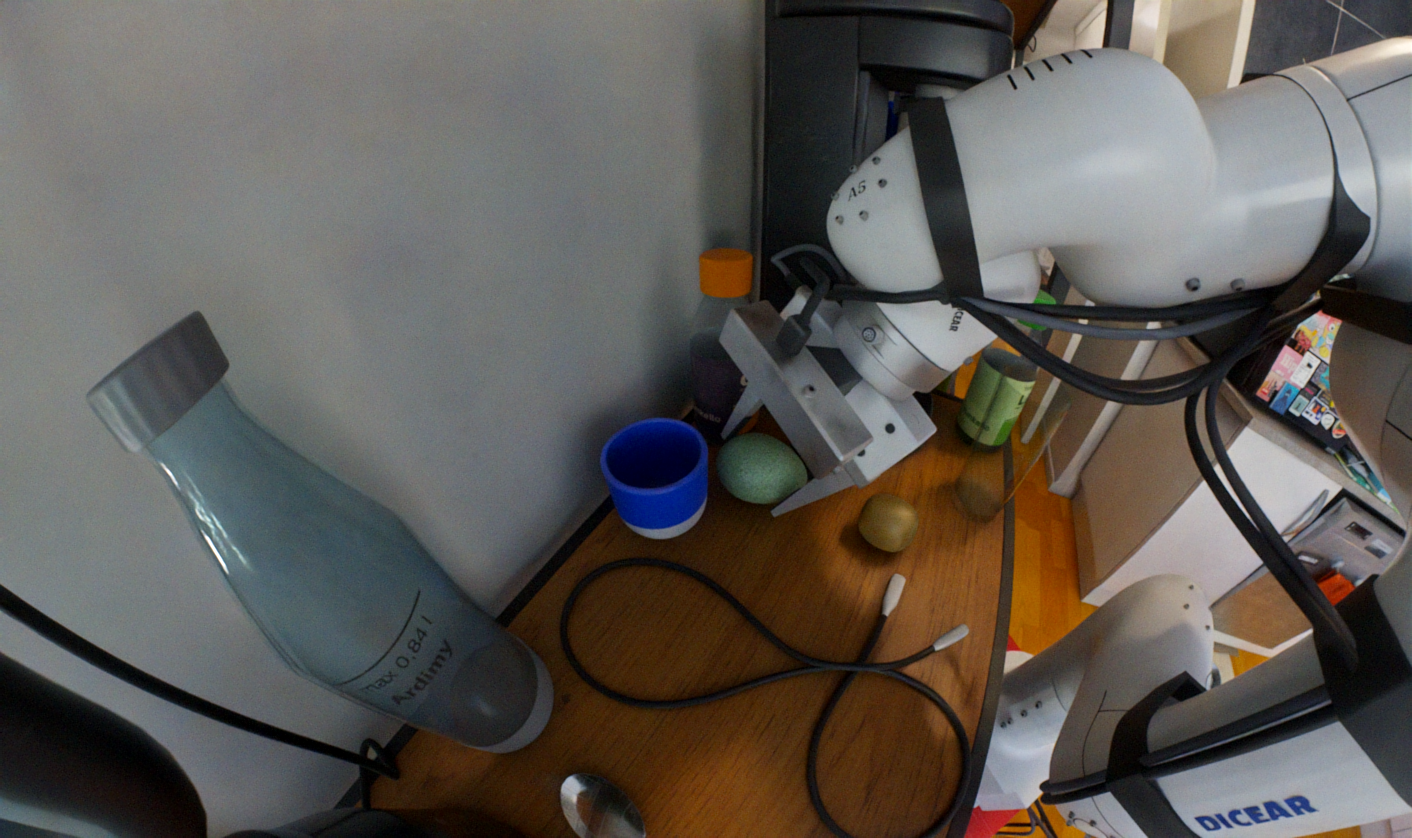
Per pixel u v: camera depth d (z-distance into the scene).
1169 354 0.769
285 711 0.119
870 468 0.236
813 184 0.285
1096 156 0.065
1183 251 0.069
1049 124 0.072
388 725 0.194
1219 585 0.596
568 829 0.159
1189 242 0.066
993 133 0.089
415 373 0.181
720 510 0.350
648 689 0.235
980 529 0.321
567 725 0.211
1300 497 0.346
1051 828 0.177
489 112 0.153
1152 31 0.413
